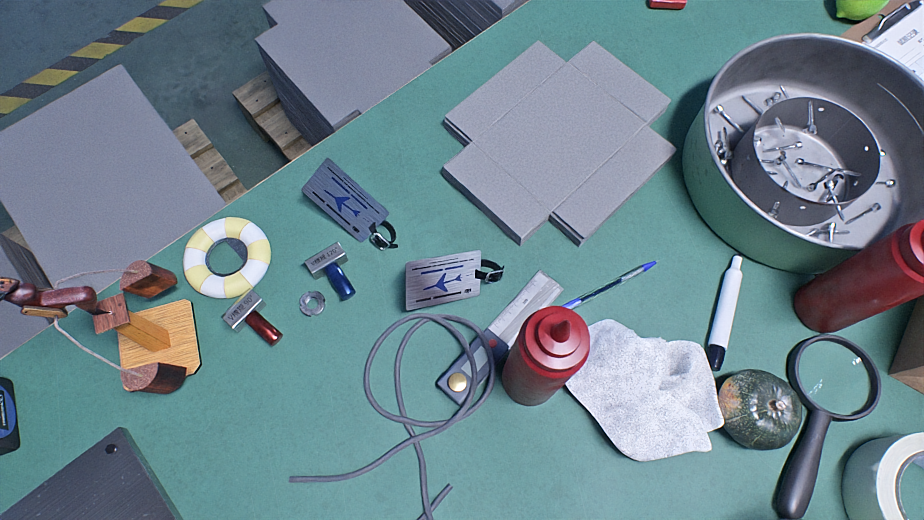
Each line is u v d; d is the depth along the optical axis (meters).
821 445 0.570
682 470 0.575
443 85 0.737
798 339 0.621
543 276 0.641
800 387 0.590
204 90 1.725
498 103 0.701
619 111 0.697
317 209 0.676
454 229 0.667
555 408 0.596
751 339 0.621
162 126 1.118
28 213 1.053
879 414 0.594
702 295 0.639
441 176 0.691
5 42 1.788
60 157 1.094
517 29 0.769
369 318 0.630
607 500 0.565
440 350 0.618
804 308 0.614
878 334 0.623
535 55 0.727
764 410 0.548
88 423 0.591
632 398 0.562
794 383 0.596
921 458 0.559
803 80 0.715
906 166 0.671
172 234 1.039
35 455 0.580
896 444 0.536
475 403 0.593
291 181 0.689
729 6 0.782
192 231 0.666
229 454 0.581
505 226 0.651
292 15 1.291
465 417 0.589
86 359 0.614
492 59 0.752
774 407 0.544
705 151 0.625
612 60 0.724
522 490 0.569
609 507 0.563
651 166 0.671
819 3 0.784
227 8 1.834
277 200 0.680
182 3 1.840
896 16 0.763
